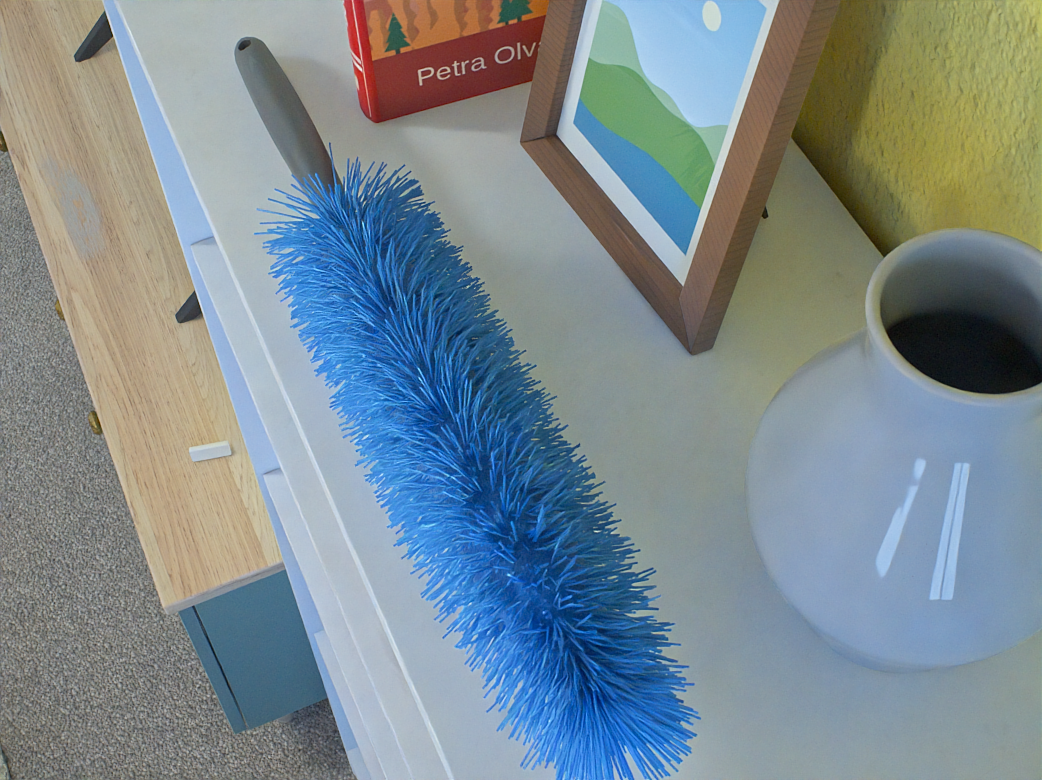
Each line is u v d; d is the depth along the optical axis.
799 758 0.628
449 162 0.828
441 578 0.620
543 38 0.778
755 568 0.679
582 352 0.751
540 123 0.804
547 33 0.774
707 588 0.674
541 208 0.807
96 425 2.042
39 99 2.251
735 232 0.686
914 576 0.550
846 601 0.567
